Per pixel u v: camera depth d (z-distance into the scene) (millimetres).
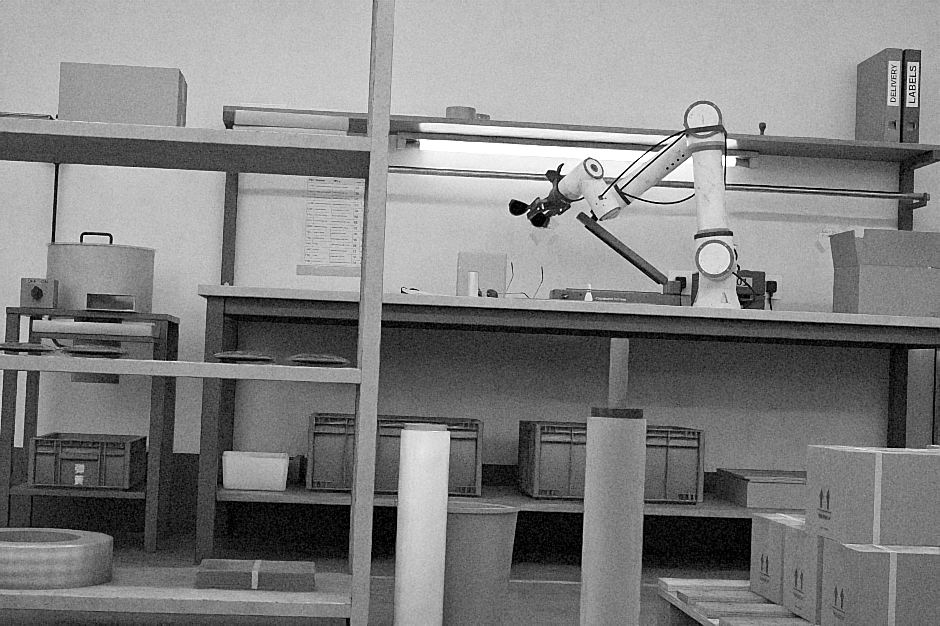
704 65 5361
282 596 3058
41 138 3040
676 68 5352
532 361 5272
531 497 4771
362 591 3006
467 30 5292
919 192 5413
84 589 3044
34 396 4957
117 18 5189
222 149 3091
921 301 4741
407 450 3044
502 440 5254
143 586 3116
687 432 4740
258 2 5232
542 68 5311
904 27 5430
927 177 5418
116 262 4717
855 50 5411
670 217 5332
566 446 4699
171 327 5003
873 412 5371
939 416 5277
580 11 5329
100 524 5126
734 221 5351
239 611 2985
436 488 3036
